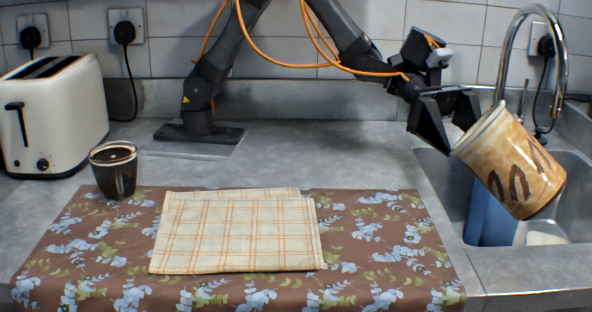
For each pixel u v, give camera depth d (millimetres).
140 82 1116
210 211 764
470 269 646
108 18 1047
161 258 647
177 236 698
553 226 1103
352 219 761
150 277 615
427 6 1059
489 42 1096
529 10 847
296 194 826
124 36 1037
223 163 936
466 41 1095
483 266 652
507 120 690
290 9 1061
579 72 1127
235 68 1119
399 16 1070
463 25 1078
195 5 1052
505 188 694
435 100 774
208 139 990
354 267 650
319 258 661
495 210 950
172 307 586
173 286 597
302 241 696
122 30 1030
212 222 735
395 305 594
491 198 946
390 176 902
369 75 850
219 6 1054
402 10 1064
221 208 774
